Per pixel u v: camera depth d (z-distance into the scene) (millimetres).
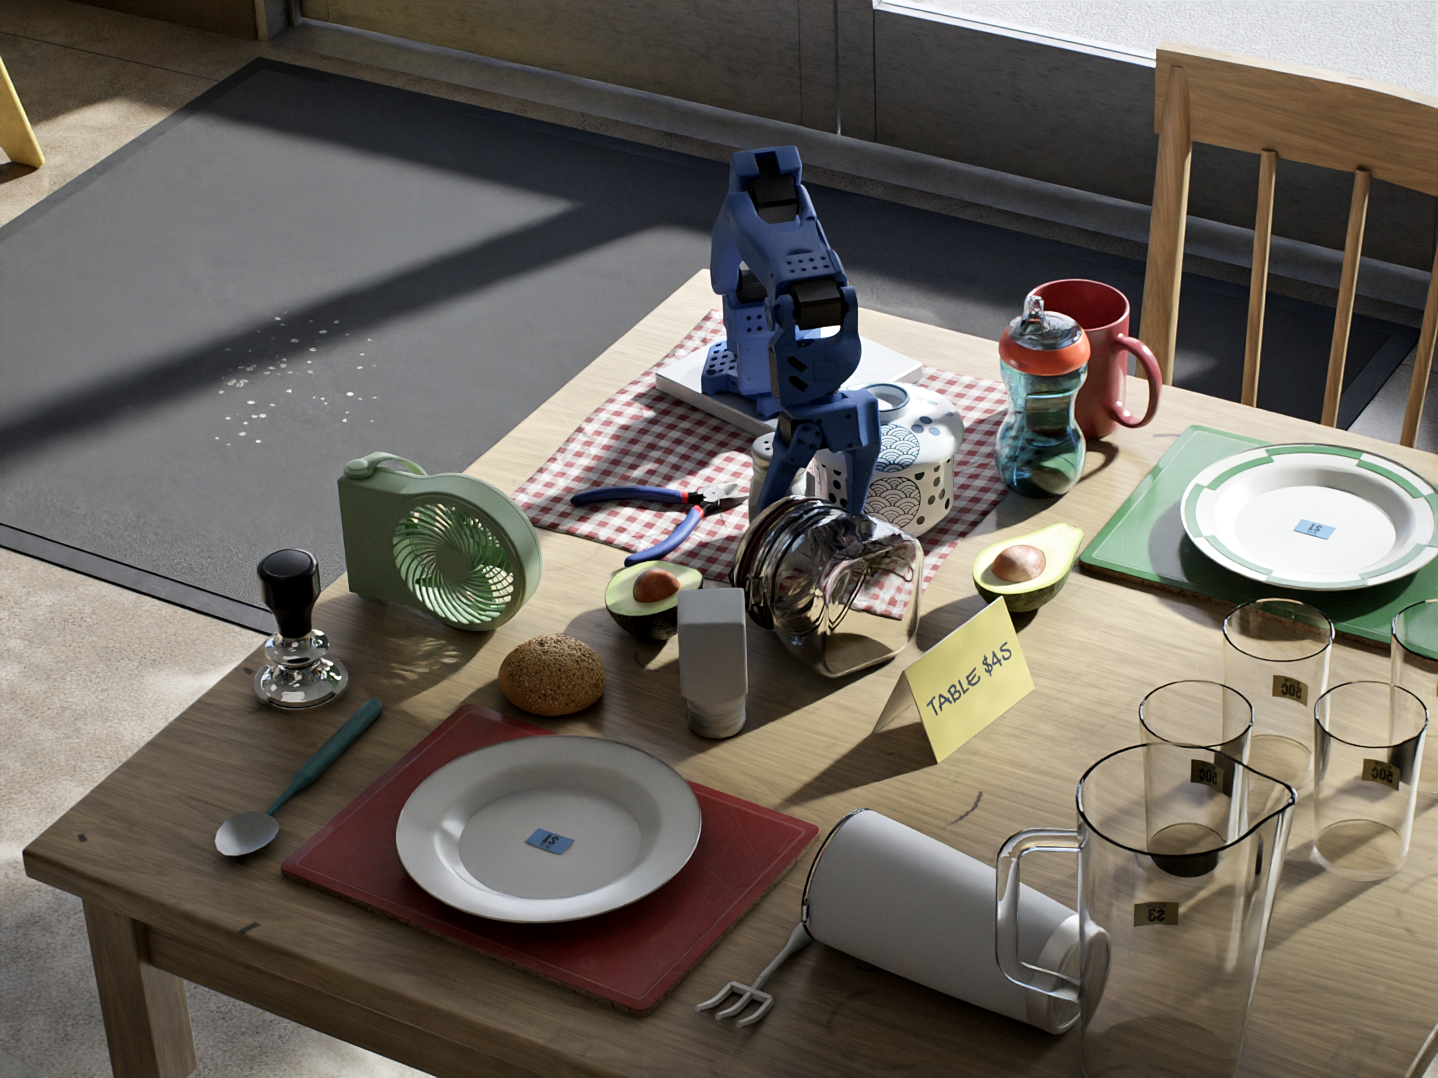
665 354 2896
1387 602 2545
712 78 4943
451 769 2392
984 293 4505
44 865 2364
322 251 4670
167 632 3939
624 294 4538
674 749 2441
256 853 2360
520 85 5068
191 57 5211
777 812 2367
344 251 4667
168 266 4654
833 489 2617
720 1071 2160
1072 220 4667
